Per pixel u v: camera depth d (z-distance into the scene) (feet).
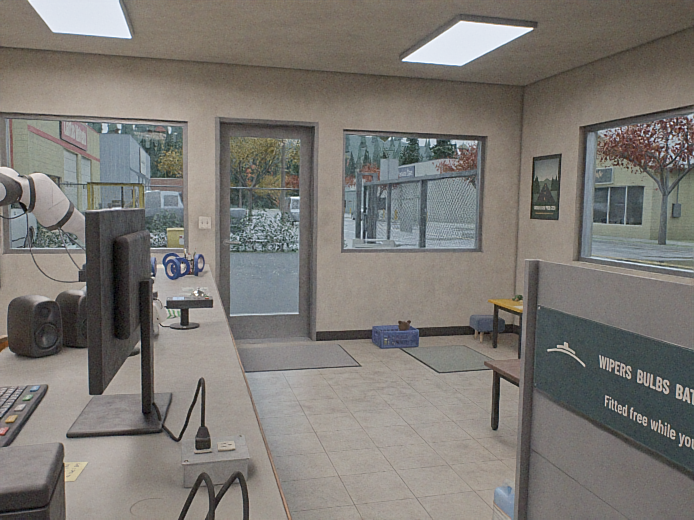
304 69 19.181
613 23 13.907
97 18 13.754
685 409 4.878
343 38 15.544
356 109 19.730
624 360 5.560
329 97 19.467
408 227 32.712
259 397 14.141
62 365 5.576
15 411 4.189
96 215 3.311
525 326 7.214
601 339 5.869
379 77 19.828
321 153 19.568
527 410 7.311
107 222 3.534
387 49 16.559
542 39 15.321
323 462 10.630
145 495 3.133
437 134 20.734
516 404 13.956
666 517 5.253
